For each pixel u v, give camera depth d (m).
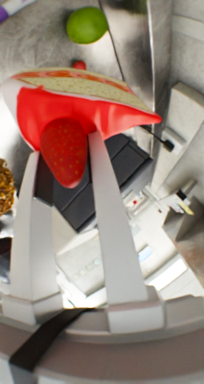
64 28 0.125
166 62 0.204
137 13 0.100
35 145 0.079
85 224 0.289
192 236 0.693
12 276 0.051
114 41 0.187
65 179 0.058
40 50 0.139
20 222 0.062
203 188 0.627
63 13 0.101
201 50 0.132
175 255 3.807
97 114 0.066
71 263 4.739
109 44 0.193
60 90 0.055
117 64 0.252
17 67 0.140
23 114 0.059
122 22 0.130
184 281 2.340
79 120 0.067
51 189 0.085
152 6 0.082
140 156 0.268
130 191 0.328
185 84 0.236
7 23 0.076
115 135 0.287
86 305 4.210
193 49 0.142
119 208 0.054
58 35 0.131
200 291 1.698
